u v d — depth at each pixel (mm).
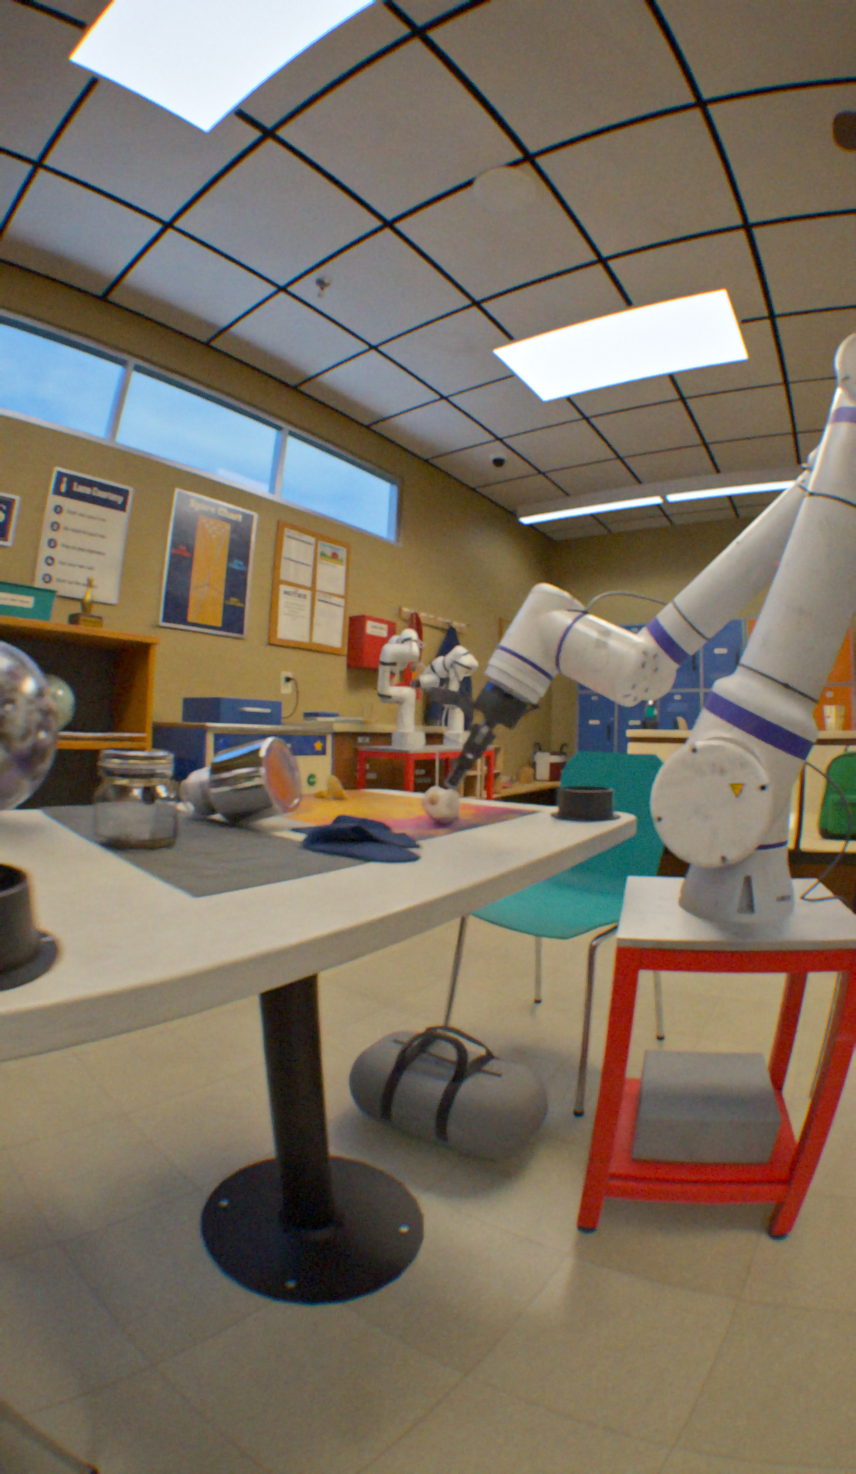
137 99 961
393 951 2176
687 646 878
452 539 4233
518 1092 962
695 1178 689
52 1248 498
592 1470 229
